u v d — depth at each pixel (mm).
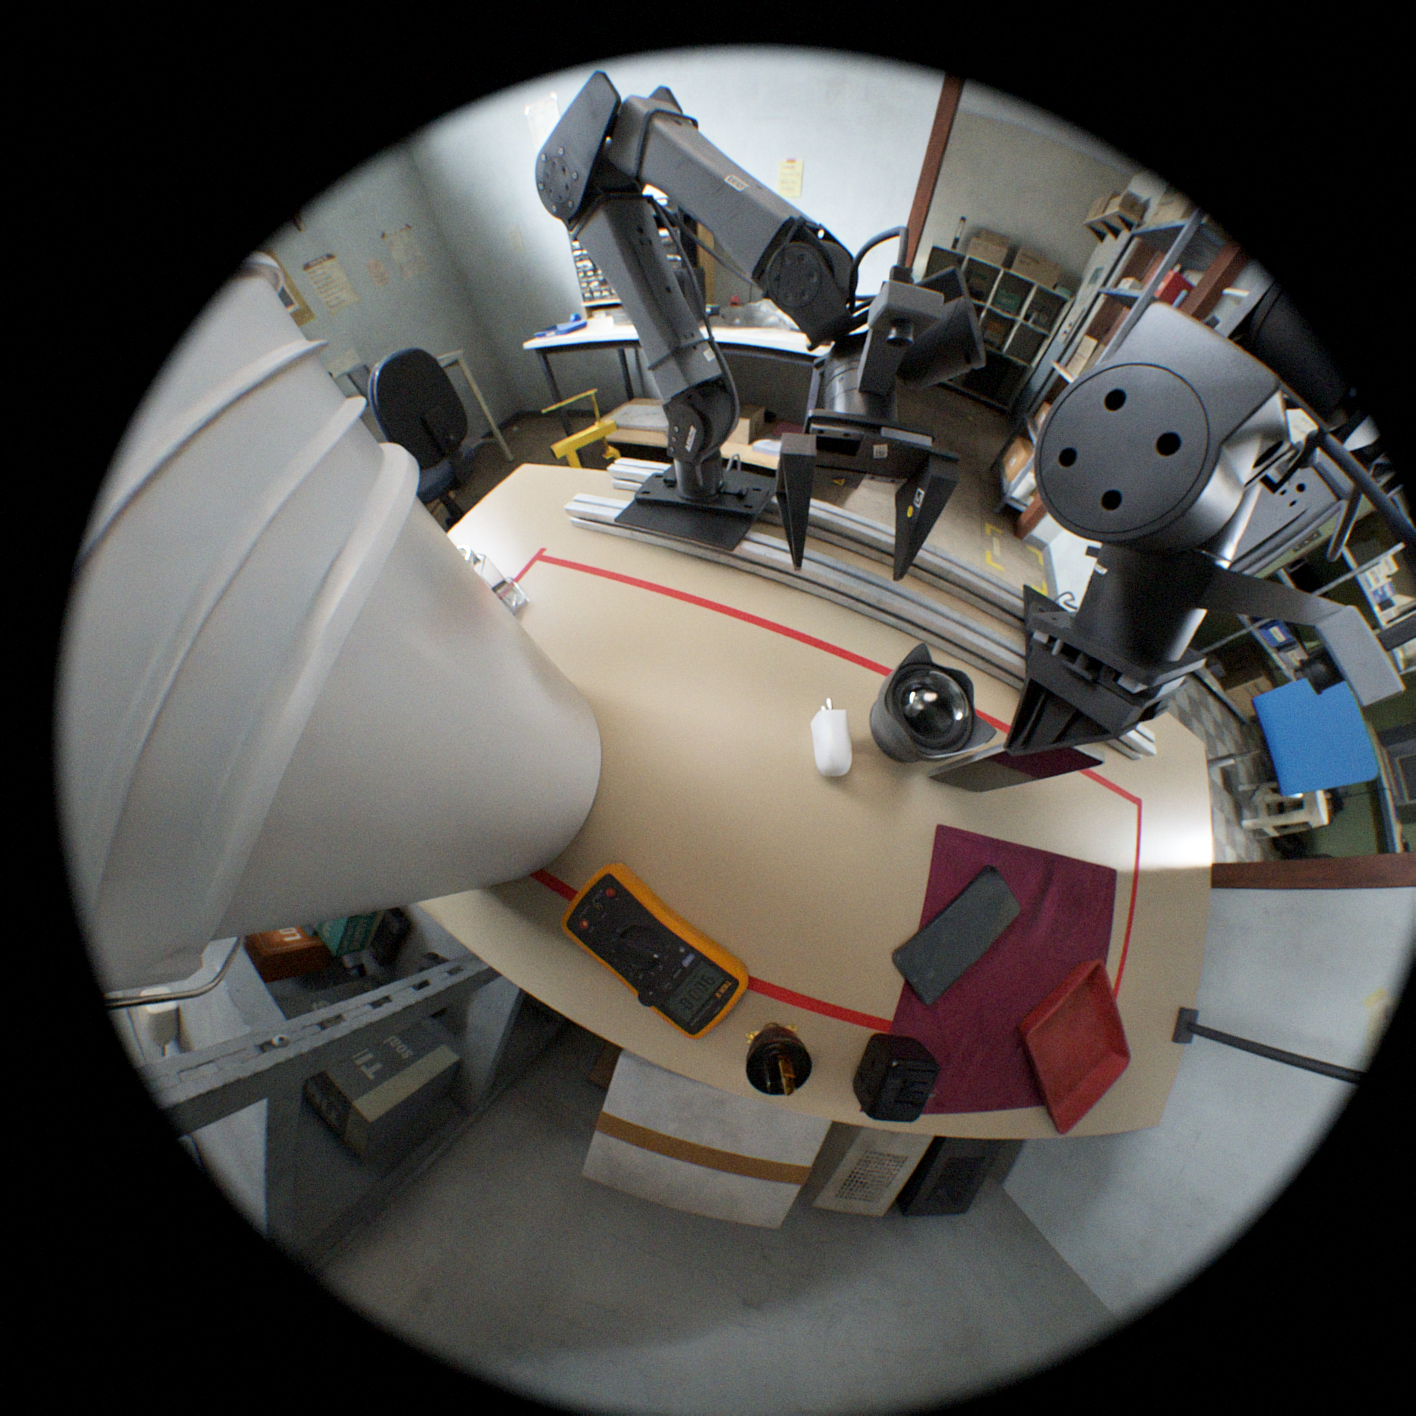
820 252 102
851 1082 235
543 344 864
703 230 629
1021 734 193
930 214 1050
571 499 460
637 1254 207
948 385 2424
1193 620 81
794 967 273
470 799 143
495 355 1356
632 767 325
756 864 302
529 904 277
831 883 298
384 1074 228
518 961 258
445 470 932
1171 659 95
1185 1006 231
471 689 134
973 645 352
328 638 56
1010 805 327
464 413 841
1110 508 64
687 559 414
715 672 361
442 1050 331
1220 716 1287
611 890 261
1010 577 1423
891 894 296
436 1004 217
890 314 103
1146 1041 222
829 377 181
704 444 292
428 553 103
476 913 268
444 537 124
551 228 614
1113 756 354
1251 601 54
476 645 138
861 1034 252
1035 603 357
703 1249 242
